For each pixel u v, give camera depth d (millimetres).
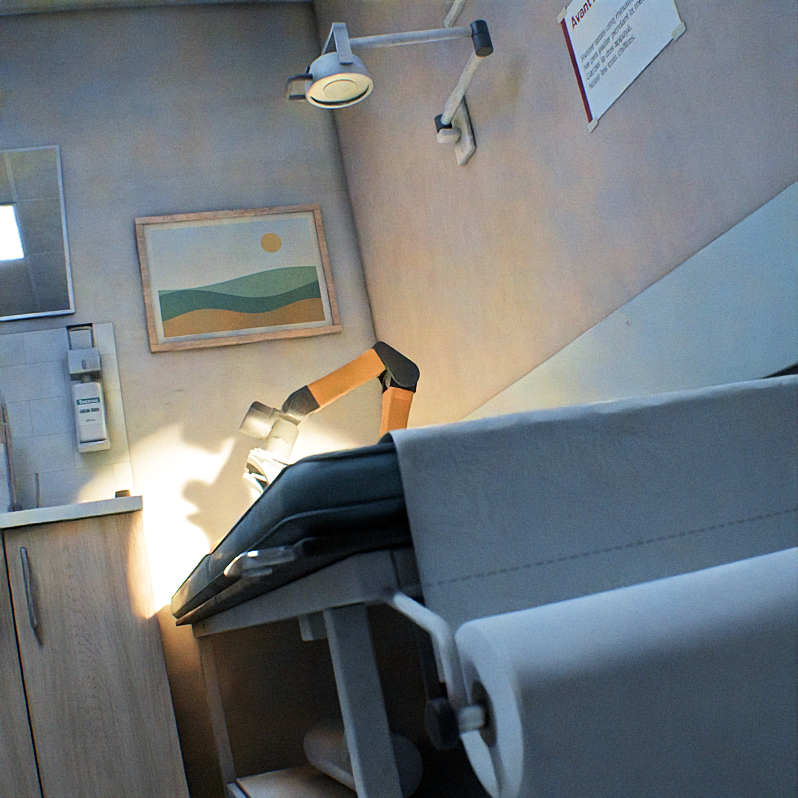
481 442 739
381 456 727
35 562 1993
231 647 2537
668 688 570
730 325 1262
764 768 574
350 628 818
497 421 751
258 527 843
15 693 1917
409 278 2505
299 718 2537
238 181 2861
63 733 1923
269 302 2785
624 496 763
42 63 2790
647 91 1387
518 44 1755
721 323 1281
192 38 2938
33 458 2511
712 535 776
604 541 749
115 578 2029
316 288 2832
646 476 772
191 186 2819
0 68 2751
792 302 1138
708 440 794
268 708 2522
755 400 814
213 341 2704
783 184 1139
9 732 1894
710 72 1240
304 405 2115
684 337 1368
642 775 553
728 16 1183
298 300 2809
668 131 1353
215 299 2745
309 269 2841
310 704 2553
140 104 2840
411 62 2292
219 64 2940
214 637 2532
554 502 746
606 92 1492
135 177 2781
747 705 581
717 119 1242
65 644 1968
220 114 2899
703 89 1260
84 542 2030
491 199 1965
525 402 1907
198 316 2721
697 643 585
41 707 1924
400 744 1655
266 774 2221
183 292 2726
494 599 716
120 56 2861
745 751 573
